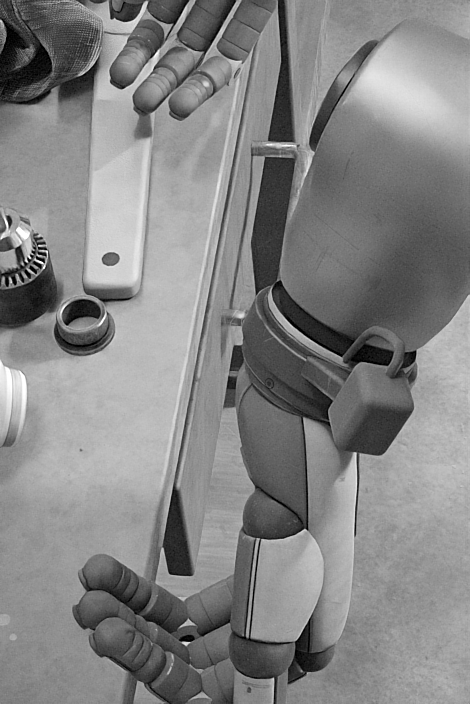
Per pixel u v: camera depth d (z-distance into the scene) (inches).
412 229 22.53
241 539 25.07
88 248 36.22
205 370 38.13
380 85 22.33
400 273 22.93
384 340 23.59
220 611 27.63
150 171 38.26
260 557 24.80
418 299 23.18
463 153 22.01
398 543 68.59
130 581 26.97
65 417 34.15
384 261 22.87
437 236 22.45
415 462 70.96
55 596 31.60
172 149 38.65
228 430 62.01
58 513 32.74
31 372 34.92
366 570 67.92
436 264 22.78
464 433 71.71
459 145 22.02
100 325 34.85
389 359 24.12
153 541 32.28
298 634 25.30
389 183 22.37
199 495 38.31
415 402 72.88
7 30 40.15
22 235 34.30
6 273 34.68
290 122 52.34
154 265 36.51
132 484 33.04
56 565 32.02
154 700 55.51
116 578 26.76
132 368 34.81
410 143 22.14
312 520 24.77
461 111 22.09
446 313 23.66
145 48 36.87
